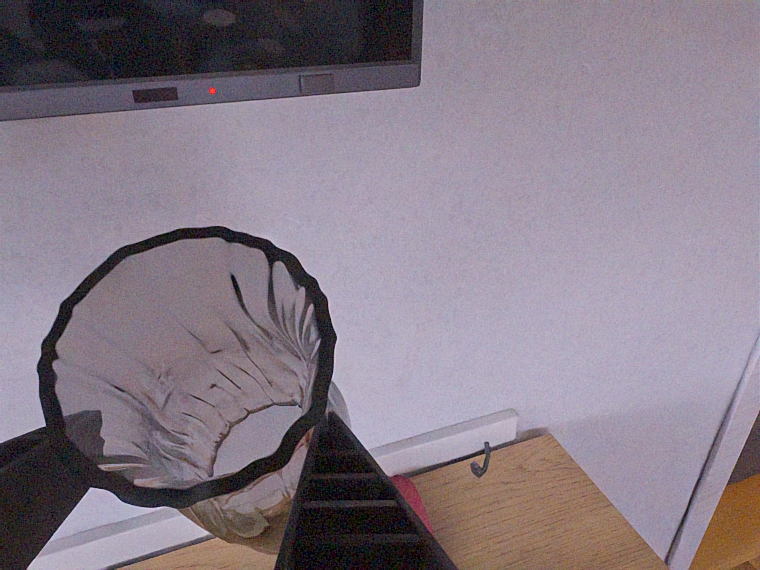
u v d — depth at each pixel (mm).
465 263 569
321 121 448
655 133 579
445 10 442
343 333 556
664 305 719
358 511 98
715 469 957
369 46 372
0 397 460
